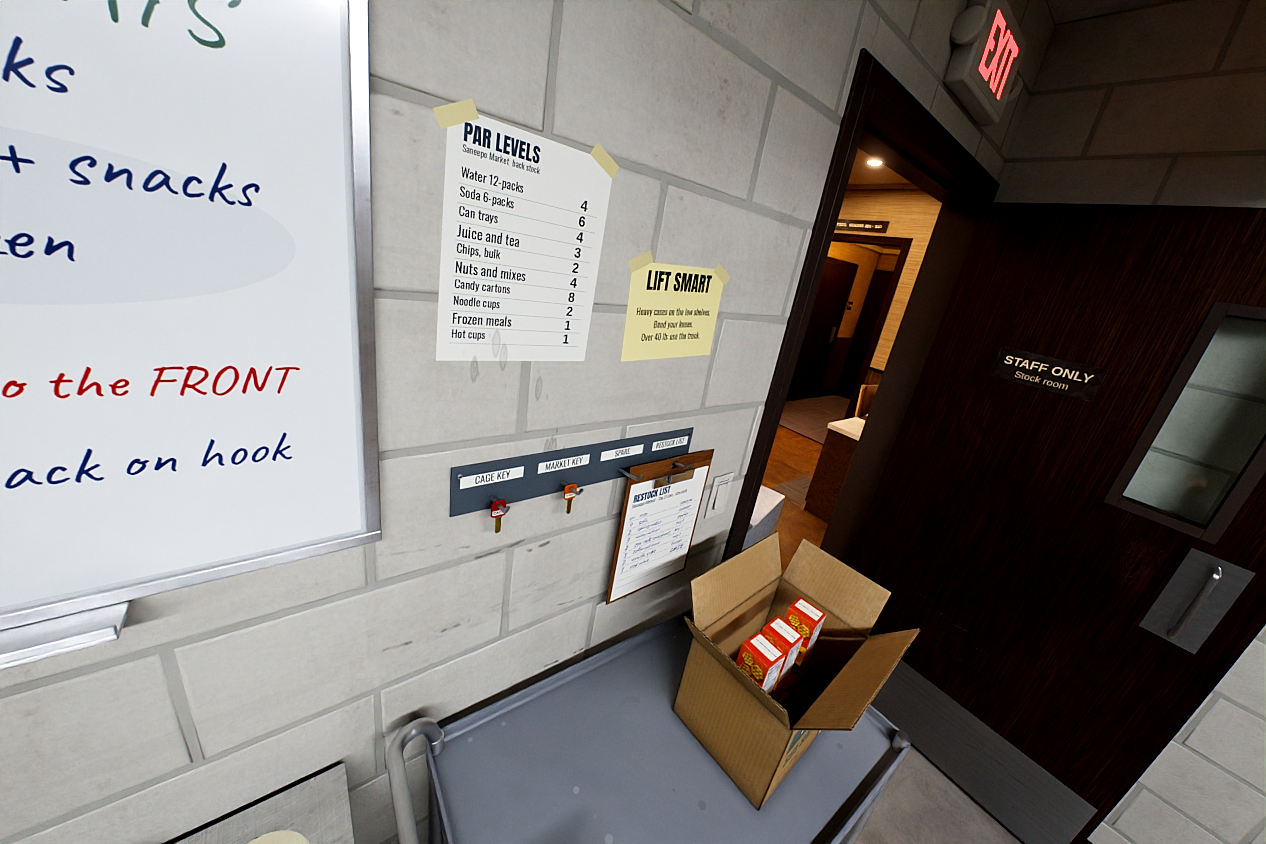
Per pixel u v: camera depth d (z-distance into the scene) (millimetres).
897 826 1414
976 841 1400
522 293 558
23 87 279
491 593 707
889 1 794
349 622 573
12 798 414
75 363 337
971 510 1484
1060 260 1262
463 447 588
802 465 4198
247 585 483
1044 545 1330
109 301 337
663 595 1044
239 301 386
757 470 1091
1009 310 1368
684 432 859
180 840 535
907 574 1665
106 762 455
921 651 1637
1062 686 1308
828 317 6243
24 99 281
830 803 701
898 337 1687
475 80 447
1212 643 1063
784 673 757
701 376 840
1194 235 1054
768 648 719
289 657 540
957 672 1541
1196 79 1092
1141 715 1170
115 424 364
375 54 392
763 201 775
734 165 703
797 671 820
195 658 475
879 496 1737
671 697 839
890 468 1696
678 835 632
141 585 409
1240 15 1027
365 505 519
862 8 759
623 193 598
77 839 463
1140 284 1135
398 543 578
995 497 1426
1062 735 1311
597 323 649
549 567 770
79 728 430
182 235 350
